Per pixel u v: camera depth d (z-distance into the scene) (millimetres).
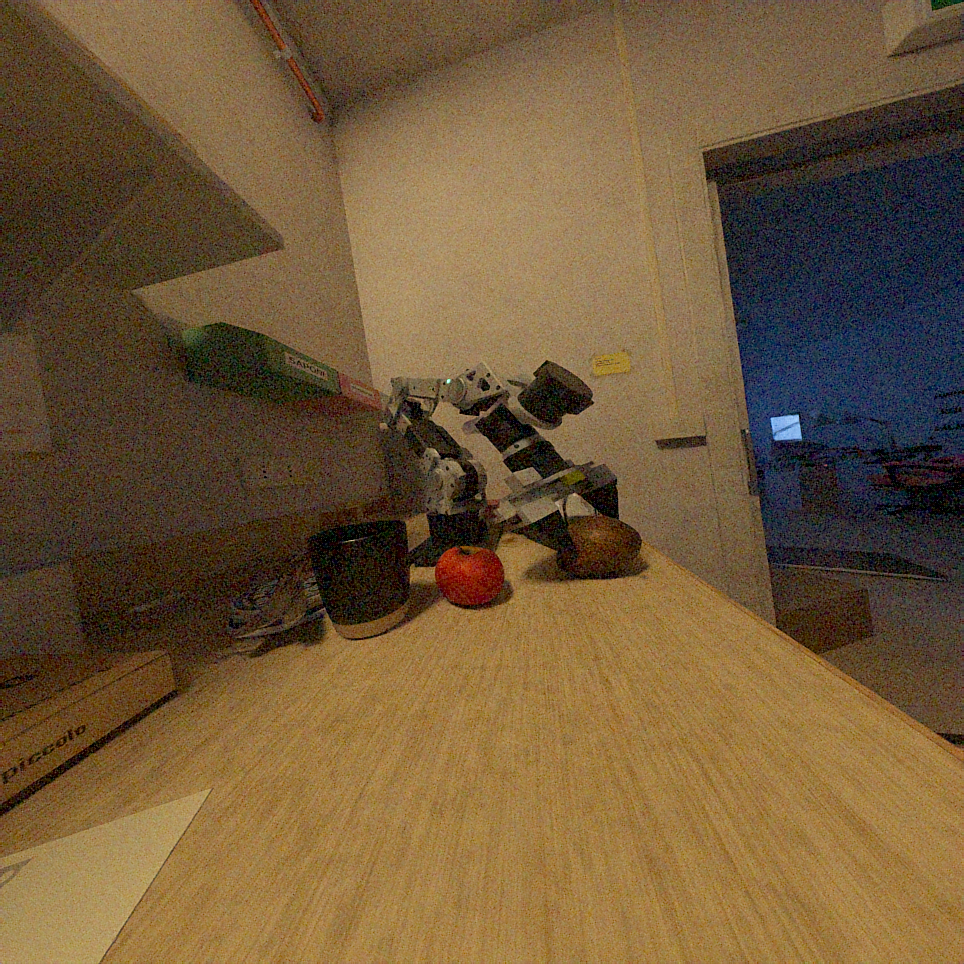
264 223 270
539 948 65
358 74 783
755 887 71
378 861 82
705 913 68
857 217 1626
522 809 91
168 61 415
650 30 689
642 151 704
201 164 218
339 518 605
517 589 254
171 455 350
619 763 103
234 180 494
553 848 81
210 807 100
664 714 120
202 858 86
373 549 192
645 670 146
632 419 736
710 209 734
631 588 237
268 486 463
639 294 720
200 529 368
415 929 69
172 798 104
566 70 727
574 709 126
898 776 91
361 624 192
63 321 280
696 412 709
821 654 958
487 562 228
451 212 797
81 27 326
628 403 736
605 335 739
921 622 1075
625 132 709
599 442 754
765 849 78
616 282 728
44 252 232
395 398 476
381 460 847
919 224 1723
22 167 203
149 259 291
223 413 418
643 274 716
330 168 809
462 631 195
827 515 2695
